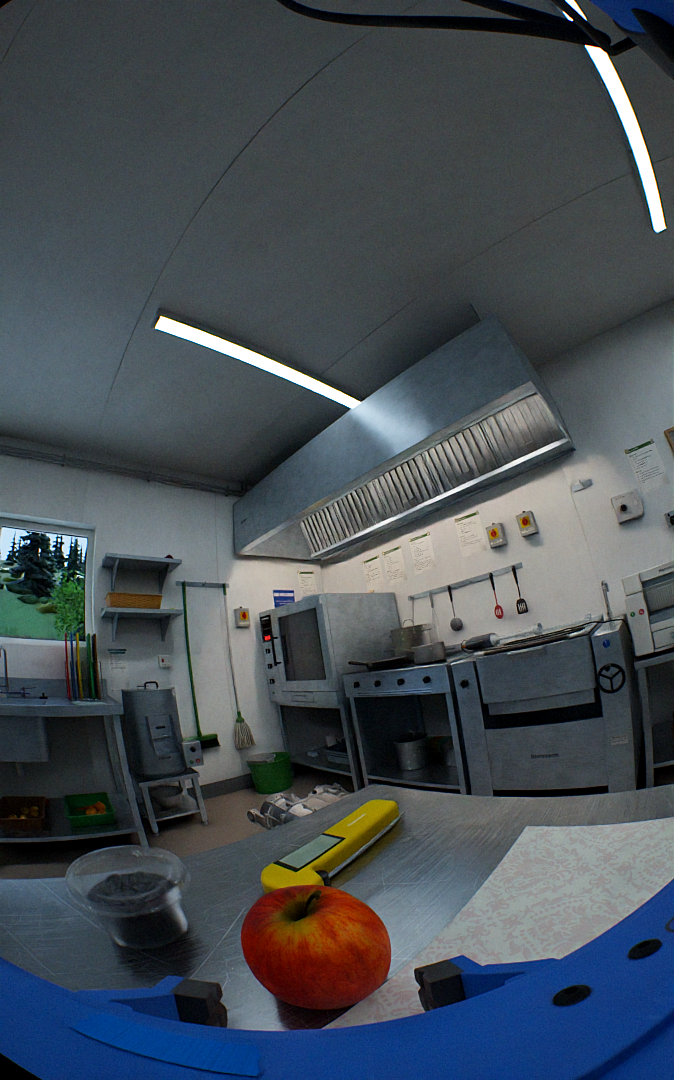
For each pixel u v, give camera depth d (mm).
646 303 1600
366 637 2575
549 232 1229
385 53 447
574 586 2006
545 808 213
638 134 529
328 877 163
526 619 2204
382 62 486
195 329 1533
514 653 1472
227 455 2830
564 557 2077
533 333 1957
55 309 1132
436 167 945
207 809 1857
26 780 1212
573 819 181
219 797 2093
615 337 1863
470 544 2574
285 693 2580
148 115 504
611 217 1063
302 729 2890
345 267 1428
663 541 1629
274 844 229
